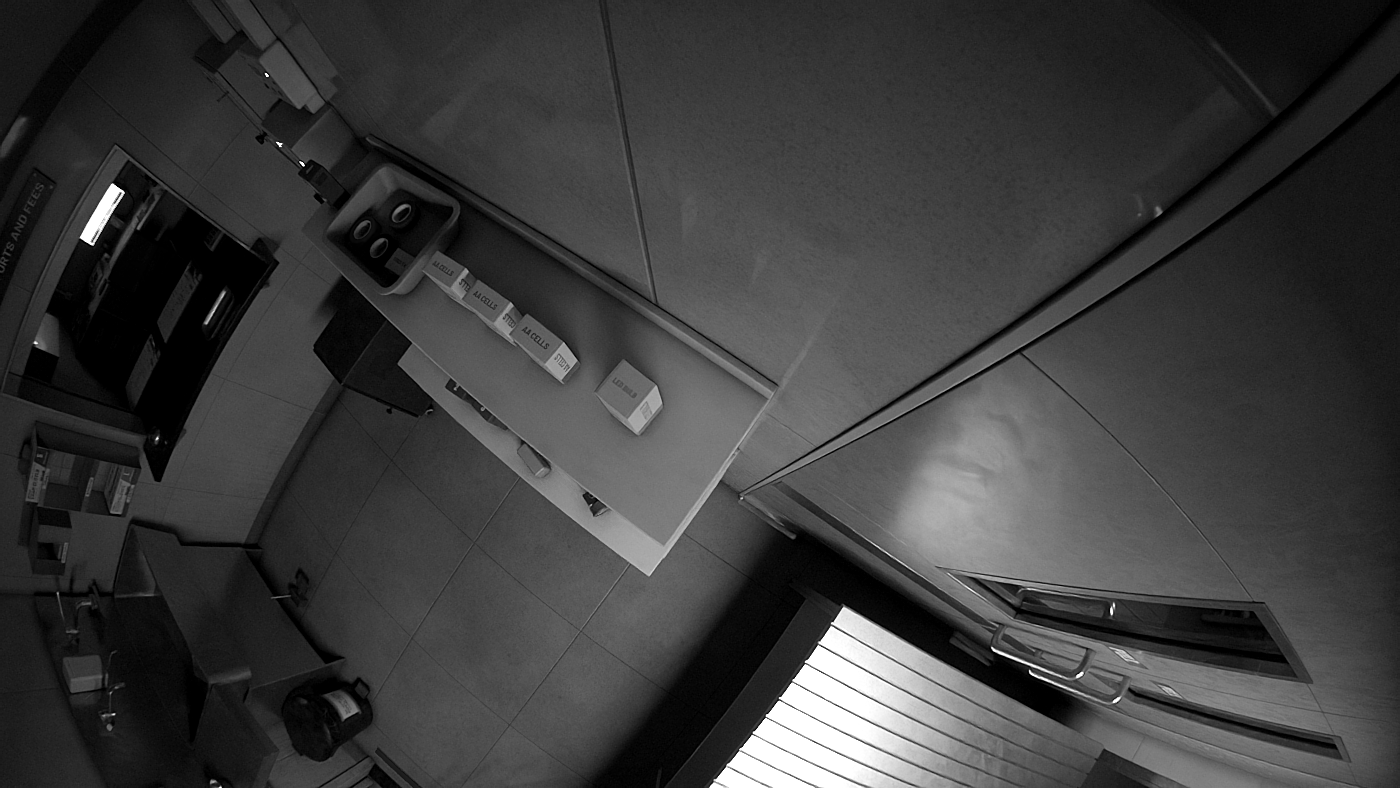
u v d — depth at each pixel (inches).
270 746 32.97
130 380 39.85
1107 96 3.45
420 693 64.99
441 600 69.48
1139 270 4.85
